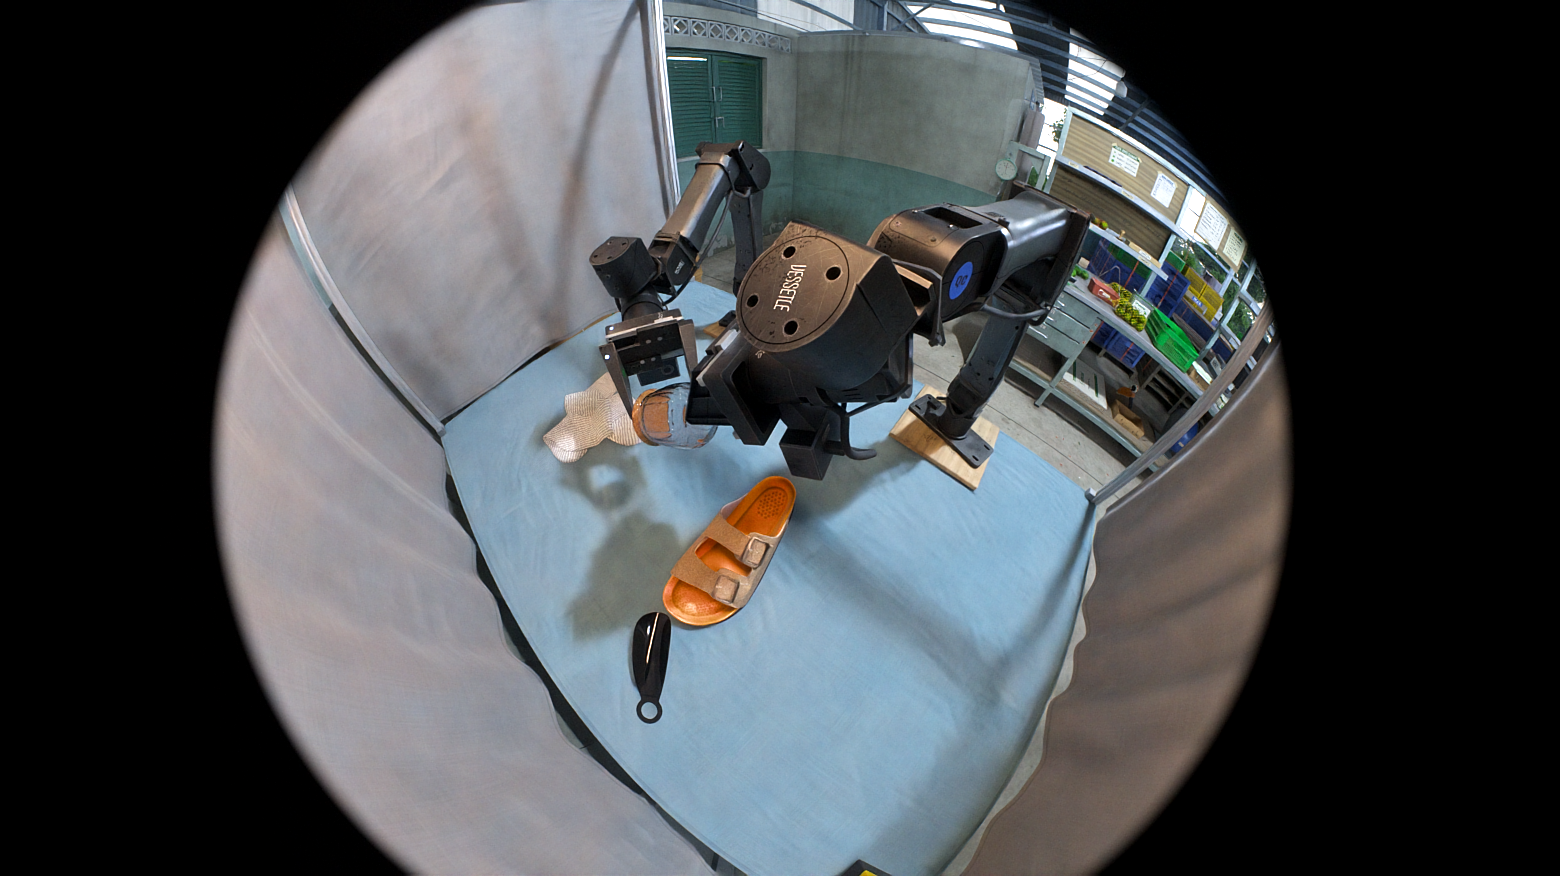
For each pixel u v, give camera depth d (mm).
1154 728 116
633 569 459
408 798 72
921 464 562
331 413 249
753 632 409
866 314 123
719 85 1904
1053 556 443
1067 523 476
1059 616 382
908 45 1341
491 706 233
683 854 213
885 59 1581
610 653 388
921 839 226
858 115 2224
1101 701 218
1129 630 254
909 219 153
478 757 169
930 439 580
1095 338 2273
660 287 444
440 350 558
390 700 123
